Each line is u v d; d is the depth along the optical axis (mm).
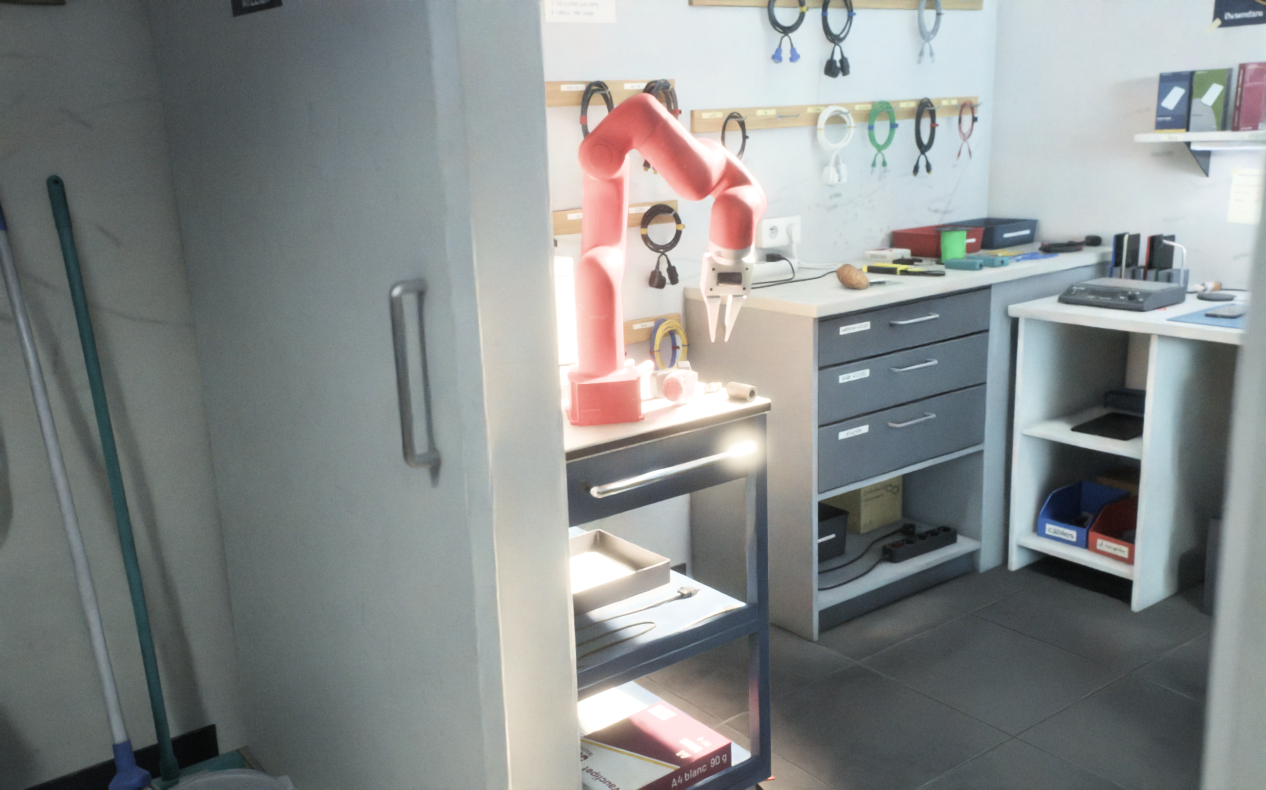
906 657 2954
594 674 1951
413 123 1479
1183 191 3438
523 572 1695
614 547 2486
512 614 1696
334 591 2016
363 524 1858
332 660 2084
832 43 3397
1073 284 3288
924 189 3760
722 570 3304
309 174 1774
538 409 1660
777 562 3107
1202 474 3256
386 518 1780
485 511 1573
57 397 2300
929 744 2559
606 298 1945
